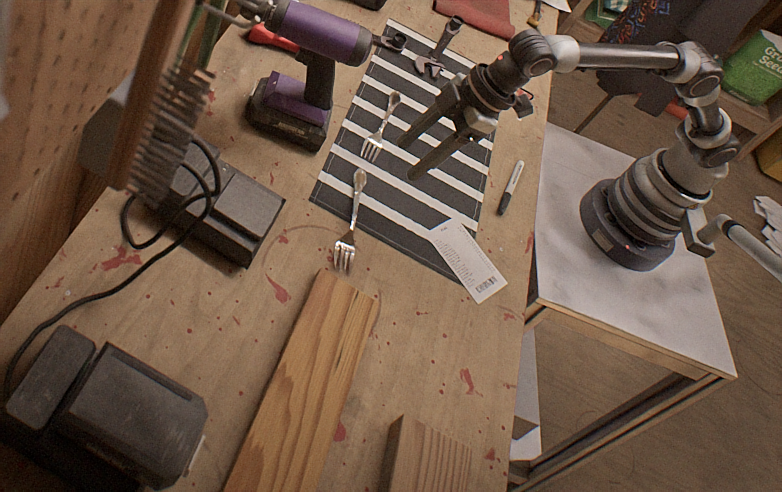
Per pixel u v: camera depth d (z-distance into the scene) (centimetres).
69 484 70.7
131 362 71.1
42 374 71.7
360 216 105.8
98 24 51.8
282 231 99.7
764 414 214.9
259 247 93.2
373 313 93.0
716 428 205.9
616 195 135.5
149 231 93.0
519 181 122.3
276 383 82.5
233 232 92.7
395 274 100.7
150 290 87.5
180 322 85.9
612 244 133.7
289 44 124.8
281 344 88.0
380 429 84.5
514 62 90.9
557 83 302.2
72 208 125.3
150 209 95.4
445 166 118.9
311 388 83.4
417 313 97.4
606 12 297.2
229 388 82.2
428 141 121.8
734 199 285.0
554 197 142.1
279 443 78.0
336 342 88.5
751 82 287.9
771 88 286.6
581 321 125.1
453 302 100.5
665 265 138.6
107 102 67.8
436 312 98.5
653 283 134.2
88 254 88.2
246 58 122.0
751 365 226.8
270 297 92.0
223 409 80.4
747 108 291.6
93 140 71.7
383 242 103.9
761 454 204.6
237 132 109.7
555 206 140.3
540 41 89.3
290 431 79.3
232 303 89.7
